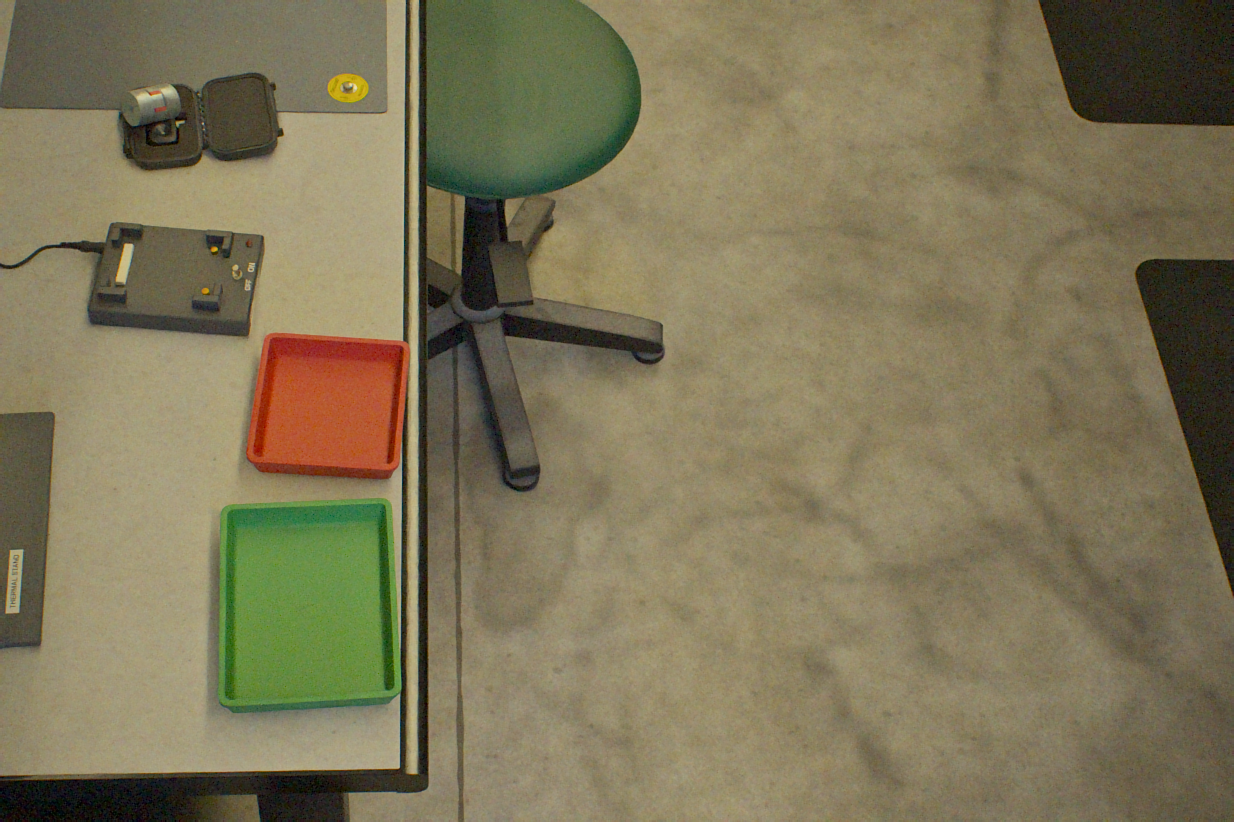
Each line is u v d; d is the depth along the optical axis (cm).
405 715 124.6
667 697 214.2
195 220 149.4
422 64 163.6
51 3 162.7
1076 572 231.0
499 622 218.0
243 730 122.6
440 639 215.7
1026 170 274.1
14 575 126.6
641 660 216.8
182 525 131.8
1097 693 220.6
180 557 130.2
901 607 225.1
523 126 196.5
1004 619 225.6
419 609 129.8
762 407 241.7
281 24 164.1
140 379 139.2
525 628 217.8
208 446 136.1
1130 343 255.3
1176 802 212.9
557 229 257.0
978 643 223.1
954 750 213.9
